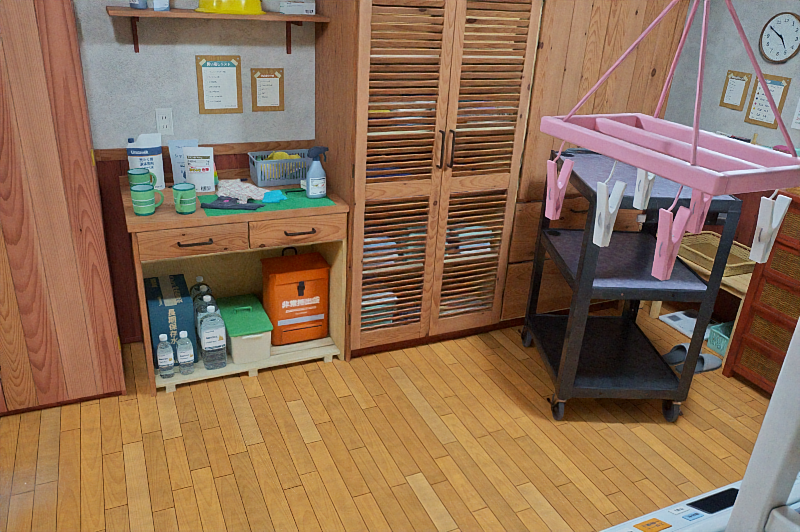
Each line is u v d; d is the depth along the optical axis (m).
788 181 0.503
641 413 2.941
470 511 2.339
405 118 2.854
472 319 3.391
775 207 0.571
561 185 0.647
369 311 3.110
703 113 3.754
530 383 3.113
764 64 3.376
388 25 2.587
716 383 3.204
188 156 2.847
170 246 2.597
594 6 2.954
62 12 2.180
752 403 3.063
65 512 2.231
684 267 2.810
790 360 0.391
